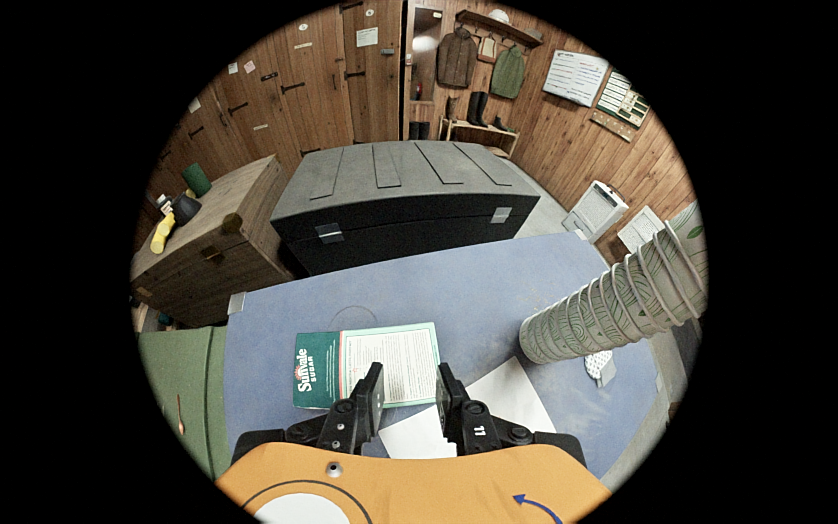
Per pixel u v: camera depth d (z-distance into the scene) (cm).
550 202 166.3
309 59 63.3
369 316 24.1
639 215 78.5
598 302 11.4
